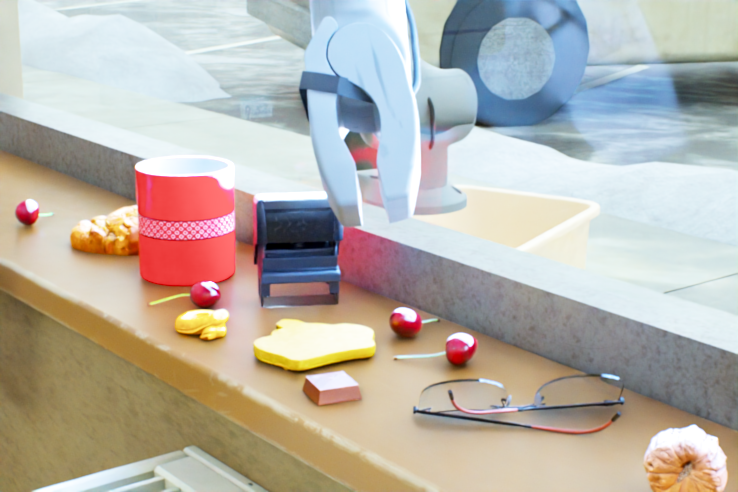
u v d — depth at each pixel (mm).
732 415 838
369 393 889
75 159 1514
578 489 751
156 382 1047
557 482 760
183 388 960
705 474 717
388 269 1091
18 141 1630
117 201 1408
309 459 844
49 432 1229
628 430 833
